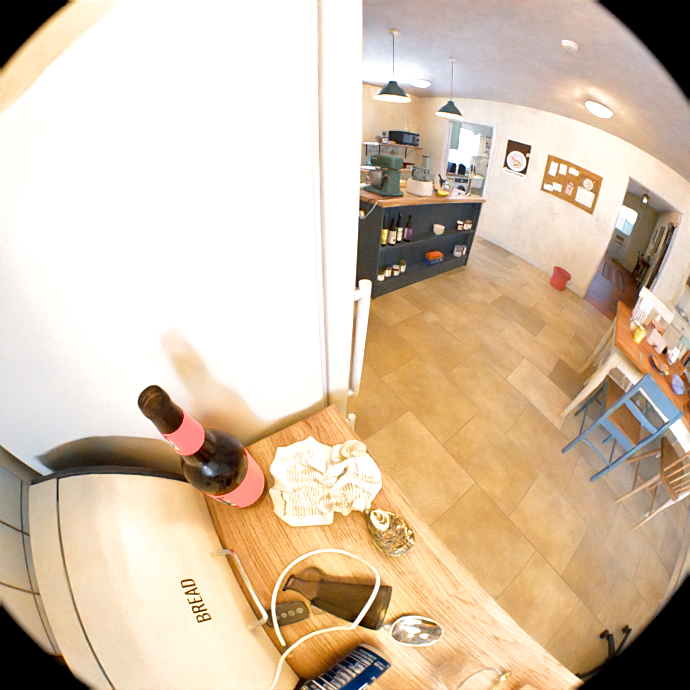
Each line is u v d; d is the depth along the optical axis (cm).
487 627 15.3
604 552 50.3
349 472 34.8
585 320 214.8
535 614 43.1
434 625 17.4
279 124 17.1
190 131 13.7
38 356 14.2
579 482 93.0
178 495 27.1
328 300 34.6
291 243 25.9
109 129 9.5
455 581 23.2
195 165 15.9
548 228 267.0
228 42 9.5
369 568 25.1
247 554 27.6
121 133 10.4
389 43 121.4
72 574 8.1
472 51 98.9
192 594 15.6
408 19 74.0
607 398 89.1
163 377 26.2
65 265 13.1
